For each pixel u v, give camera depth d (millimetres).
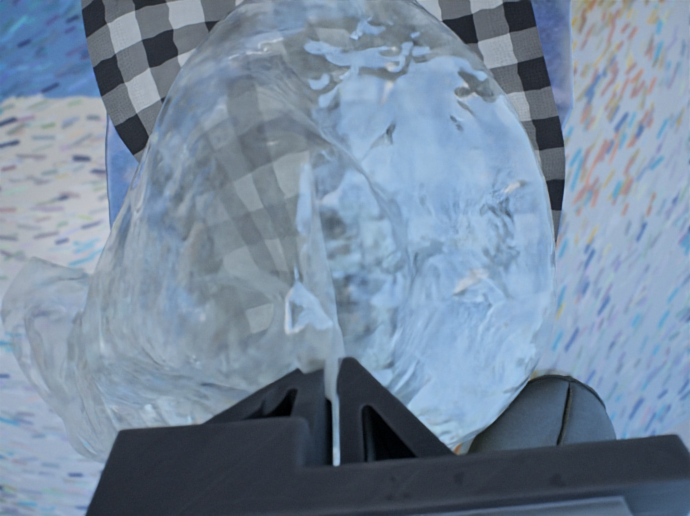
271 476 68
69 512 314
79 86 297
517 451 68
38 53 294
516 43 274
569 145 316
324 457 97
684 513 67
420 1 284
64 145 299
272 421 76
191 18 244
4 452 310
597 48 312
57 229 302
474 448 309
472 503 62
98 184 302
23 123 297
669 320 328
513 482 64
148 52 245
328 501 64
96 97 298
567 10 266
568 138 315
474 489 64
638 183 320
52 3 293
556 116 269
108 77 253
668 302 327
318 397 98
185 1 248
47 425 310
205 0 248
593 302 324
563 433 302
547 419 303
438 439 98
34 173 299
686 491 63
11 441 309
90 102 298
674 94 317
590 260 322
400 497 64
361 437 101
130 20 248
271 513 63
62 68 296
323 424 101
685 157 321
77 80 297
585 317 324
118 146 259
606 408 329
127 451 73
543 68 271
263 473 68
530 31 271
